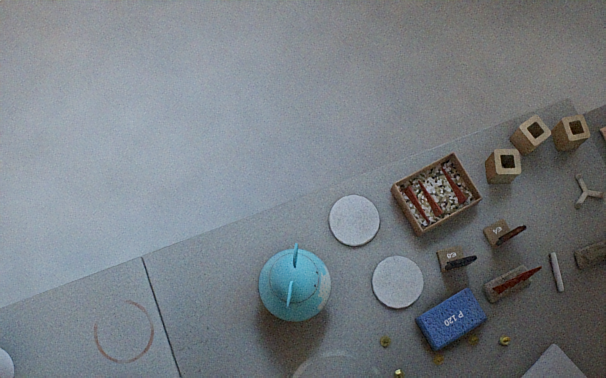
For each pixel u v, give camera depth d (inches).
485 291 34.52
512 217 36.12
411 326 34.20
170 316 34.26
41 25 78.14
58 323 34.02
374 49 77.13
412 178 36.29
